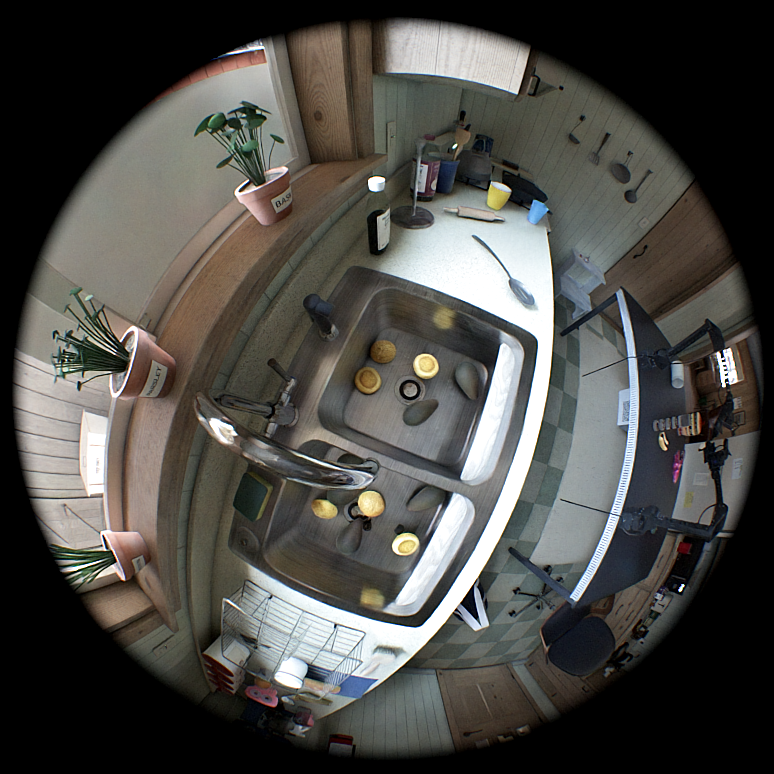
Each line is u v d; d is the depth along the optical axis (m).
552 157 0.547
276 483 0.382
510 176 0.604
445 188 0.575
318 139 0.248
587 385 1.143
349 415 0.596
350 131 0.227
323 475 0.137
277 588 0.321
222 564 0.324
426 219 0.535
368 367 0.591
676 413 0.544
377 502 0.512
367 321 0.515
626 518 0.418
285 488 0.392
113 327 0.118
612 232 0.744
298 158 0.280
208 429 0.116
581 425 1.081
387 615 0.310
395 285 0.482
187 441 0.245
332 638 0.284
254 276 0.240
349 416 0.596
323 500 0.502
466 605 0.814
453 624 0.950
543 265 0.524
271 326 0.374
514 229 0.563
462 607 0.744
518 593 0.931
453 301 0.474
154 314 0.204
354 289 0.479
